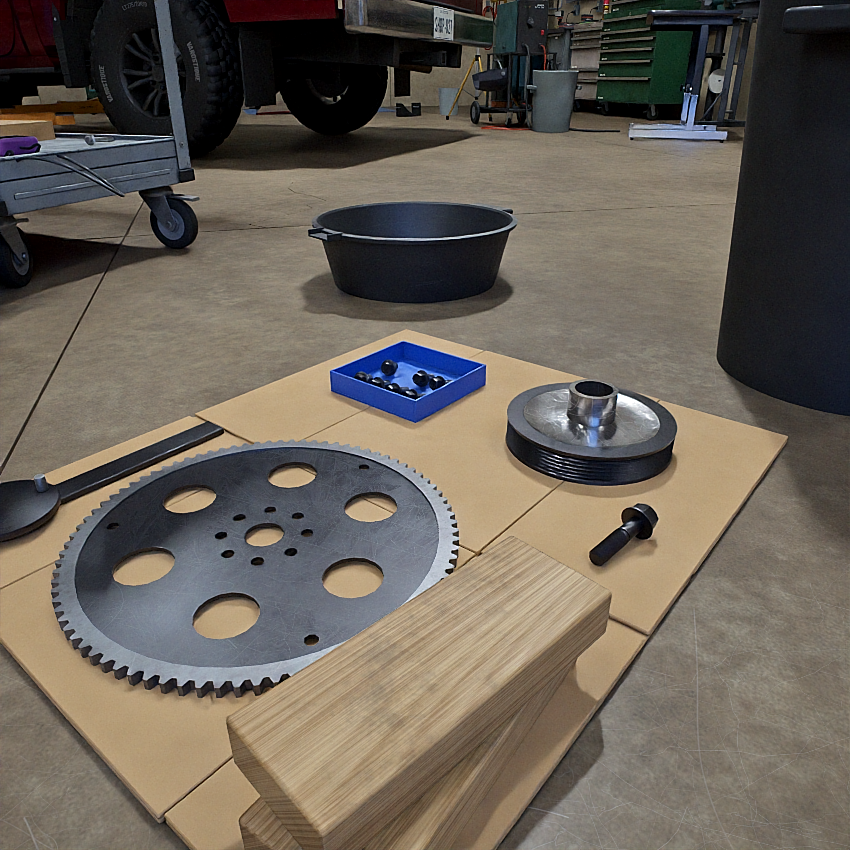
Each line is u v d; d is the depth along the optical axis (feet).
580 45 25.215
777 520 2.184
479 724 1.243
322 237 4.123
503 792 1.328
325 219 4.722
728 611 1.814
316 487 2.270
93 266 5.133
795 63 2.526
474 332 3.781
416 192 8.272
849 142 2.440
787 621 1.778
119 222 6.683
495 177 9.476
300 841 1.092
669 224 6.511
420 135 16.134
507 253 5.443
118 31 11.011
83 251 5.580
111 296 4.427
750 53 19.444
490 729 1.283
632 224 6.505
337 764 1.109
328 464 2.404
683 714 1.521
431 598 1.464
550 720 1.478
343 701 1.222
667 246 5.673
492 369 3.238
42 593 1.842
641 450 2.314
